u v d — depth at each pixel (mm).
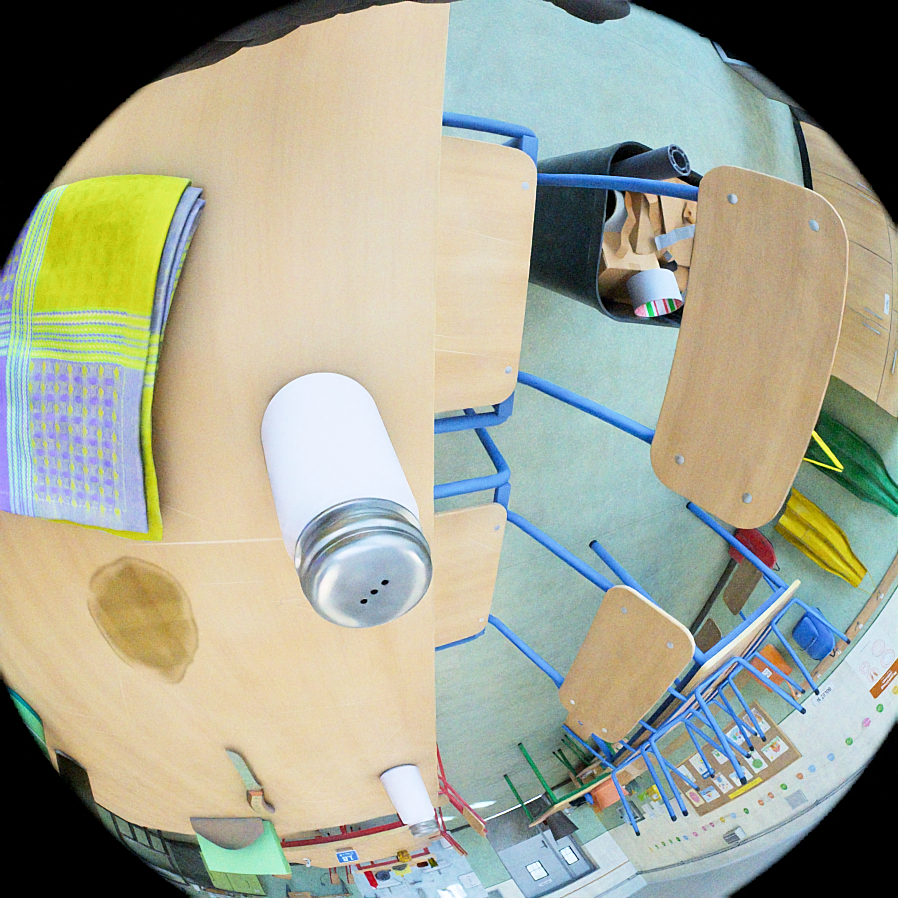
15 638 144
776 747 2217
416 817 401
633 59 665
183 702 252
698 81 738
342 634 278
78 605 173
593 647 636
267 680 274
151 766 285
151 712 243
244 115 102
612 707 629
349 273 163
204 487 183
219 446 177
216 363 158
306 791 428
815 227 207
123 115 62
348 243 156
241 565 215
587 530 1675
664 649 516
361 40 96
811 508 2057
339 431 138
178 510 182
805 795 1629
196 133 97
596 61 663
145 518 152
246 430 180
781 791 1975
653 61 673
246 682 267
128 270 104
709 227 301
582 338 1168
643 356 1306
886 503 1436
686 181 522
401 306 181
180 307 138
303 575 107
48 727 189
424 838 1640
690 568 2479
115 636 196
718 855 2454
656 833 3734
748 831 2170
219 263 136
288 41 82
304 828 550
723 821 2599
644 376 1357
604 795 2580
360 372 190
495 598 1656
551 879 4403
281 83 99
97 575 172
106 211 85
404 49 107
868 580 1613
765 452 334
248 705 282
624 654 582
